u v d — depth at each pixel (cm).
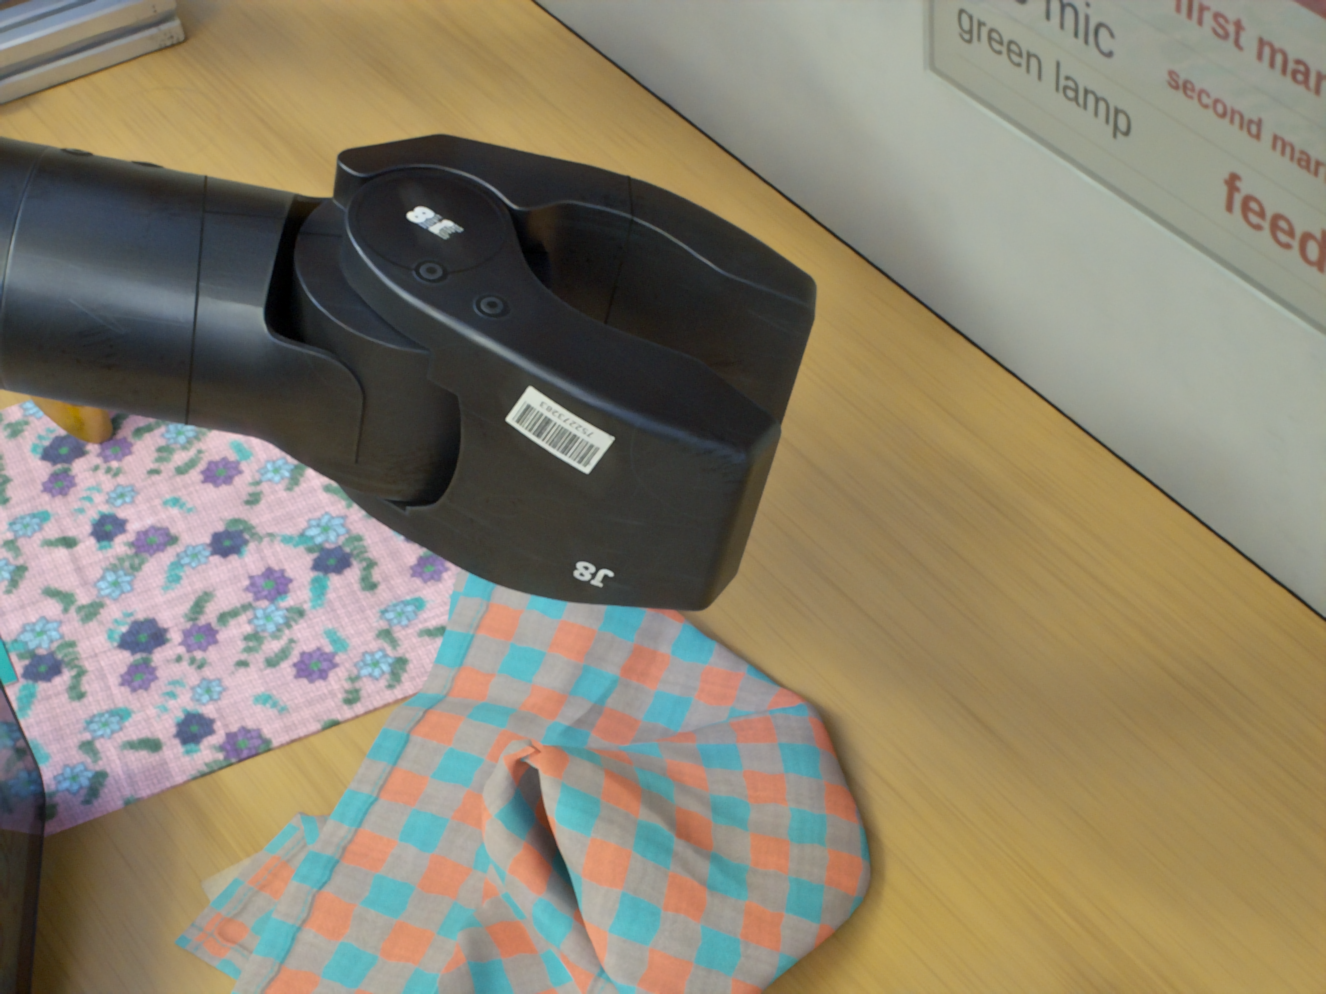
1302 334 77.8
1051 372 91.7
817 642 86.0
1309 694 82.1
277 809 83.6
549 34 112.4
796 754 80.0
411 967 77.6
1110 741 81.7
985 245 91.3
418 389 61.0
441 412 61.7
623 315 65.0
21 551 93.1
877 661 85.2
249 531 92.5
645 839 75.0
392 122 109.2
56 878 82.6
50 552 92.9
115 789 84.7
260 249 61.1
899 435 92.5
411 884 79.4
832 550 88.9
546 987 76.1
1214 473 85.8
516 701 84.3
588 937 75.1
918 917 77.8
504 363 58.7
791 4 94.7
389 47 113.1
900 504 90.1
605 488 60.4
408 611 88.9
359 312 60.5
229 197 62.0
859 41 91.9
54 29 111.9
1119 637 84.7
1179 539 87.5
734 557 62.8
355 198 61.3
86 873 82.6
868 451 92.1
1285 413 80.6
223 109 111.2
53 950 80.6
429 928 78.4
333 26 114.8
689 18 102.3
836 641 86.0
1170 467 88.0
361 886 79.3
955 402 93.4
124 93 112.9
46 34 111.8
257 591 90.3
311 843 80.9
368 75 111.8
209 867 82.2
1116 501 89.0
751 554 89.2
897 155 93.5
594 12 109.6
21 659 89.3
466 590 87.1
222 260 60.9
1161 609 85.3
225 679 87.6
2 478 96.0
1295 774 80.0
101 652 89.1
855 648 85.7
